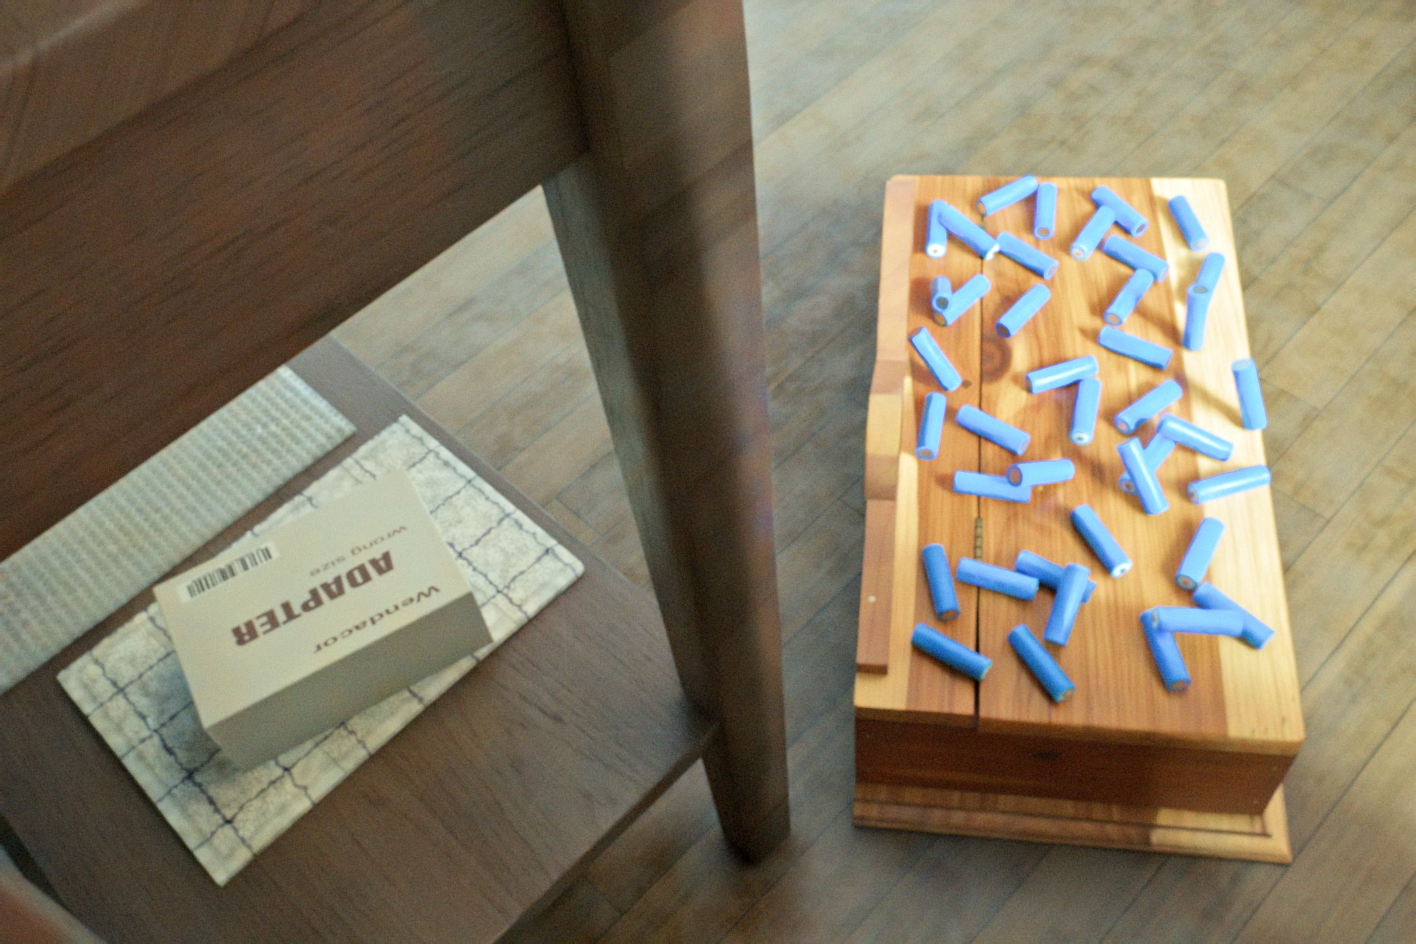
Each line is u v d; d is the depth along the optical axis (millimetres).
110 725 747
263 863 693
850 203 1244
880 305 912
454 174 371
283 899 680
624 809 691
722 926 850
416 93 347
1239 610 793
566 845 682
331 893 679
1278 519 991
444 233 380
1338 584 953
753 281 482
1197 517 852
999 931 831
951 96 1323
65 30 235
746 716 712
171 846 704
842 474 1056
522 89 372
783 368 1129
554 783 704
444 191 372
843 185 1260
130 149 298
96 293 311
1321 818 853
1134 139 1258
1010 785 852
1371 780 865
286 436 865
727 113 418
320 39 318
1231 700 775
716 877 870
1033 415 915
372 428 867
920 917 841
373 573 724
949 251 1018
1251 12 1356
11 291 295
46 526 335
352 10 320
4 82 230
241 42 258
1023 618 821
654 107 391
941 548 843
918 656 812
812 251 1211
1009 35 1373
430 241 378
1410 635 924
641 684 734
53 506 333
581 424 1114
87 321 313
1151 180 1043
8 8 240
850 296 1172
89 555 822
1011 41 1366
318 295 359
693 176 423
